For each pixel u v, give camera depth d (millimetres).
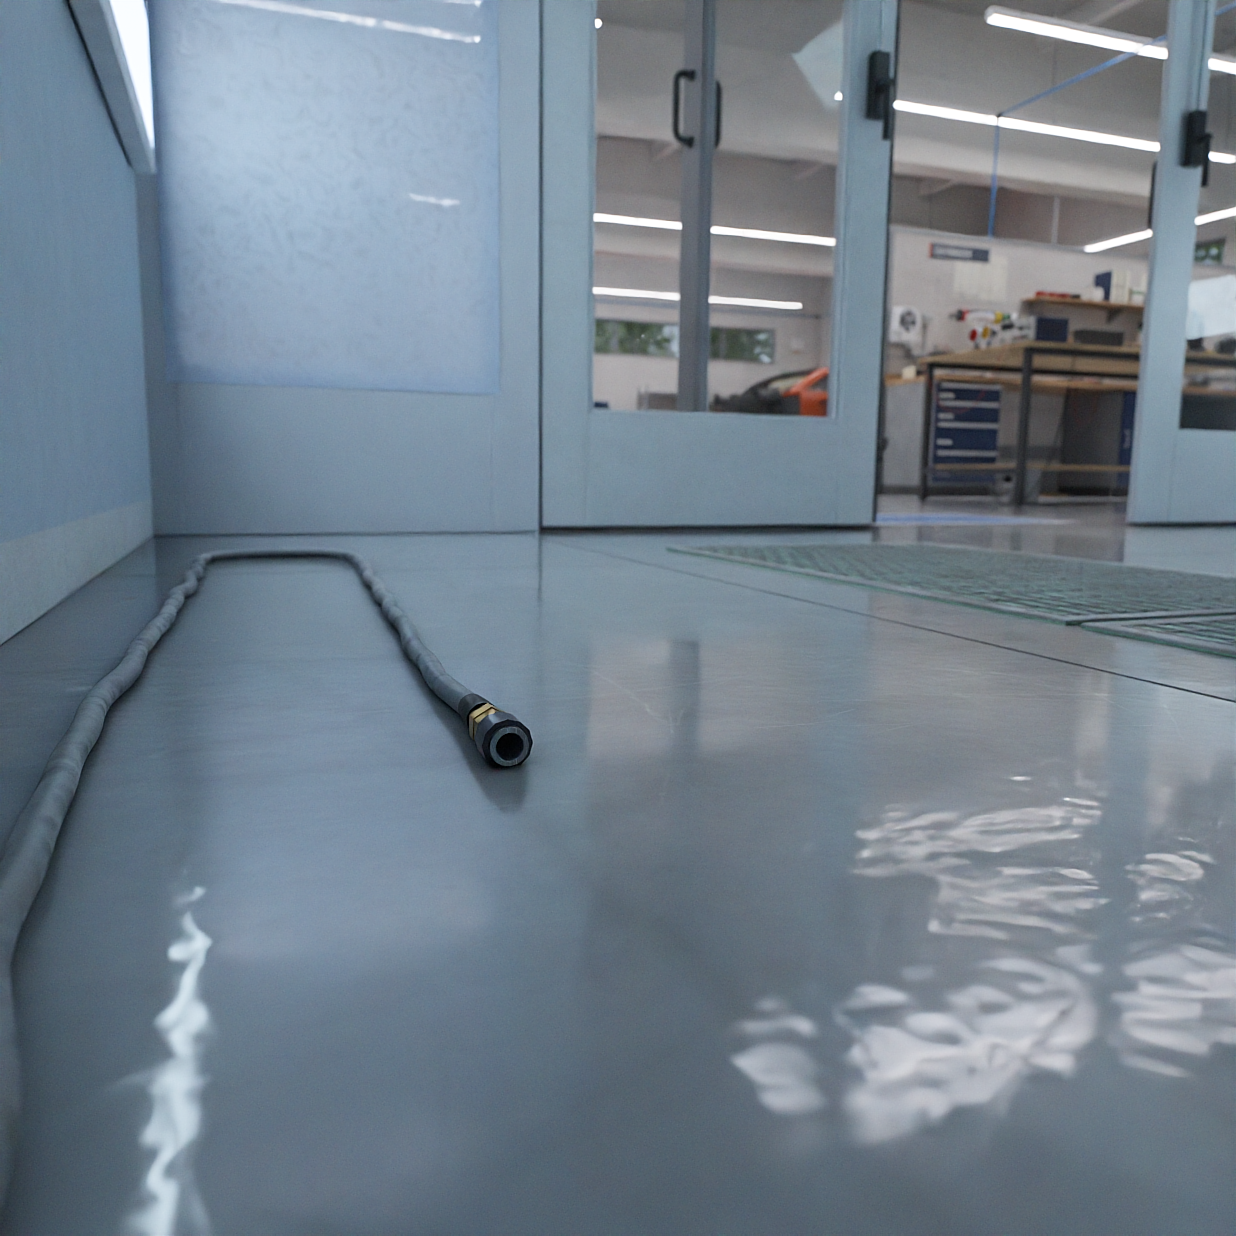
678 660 768
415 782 459
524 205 2300
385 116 2170
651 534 2371
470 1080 235
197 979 280
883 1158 210
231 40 2050
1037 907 333
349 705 608
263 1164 206
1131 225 12759
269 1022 258
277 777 464
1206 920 325
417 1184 200
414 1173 203
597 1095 230
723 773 479
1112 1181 204
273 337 2153
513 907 328
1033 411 8588
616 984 280
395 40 2157
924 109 8564
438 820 410
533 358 2355
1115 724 584
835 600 1152
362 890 340
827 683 690
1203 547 2148
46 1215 191
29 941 301
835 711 608
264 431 2174
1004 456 8497
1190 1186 202
